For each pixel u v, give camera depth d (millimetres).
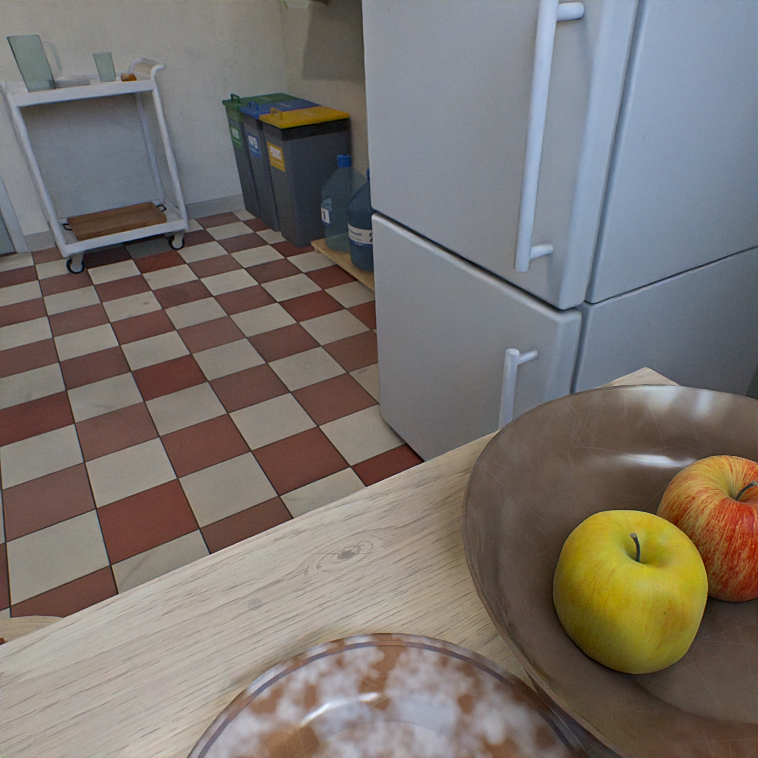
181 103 2942
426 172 1104
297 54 2943
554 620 334
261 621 358
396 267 1317
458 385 1243
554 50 770
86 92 2344
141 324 2255
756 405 395
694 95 827
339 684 308
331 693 305
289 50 3007
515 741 283
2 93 2345
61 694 326
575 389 1032
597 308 947
